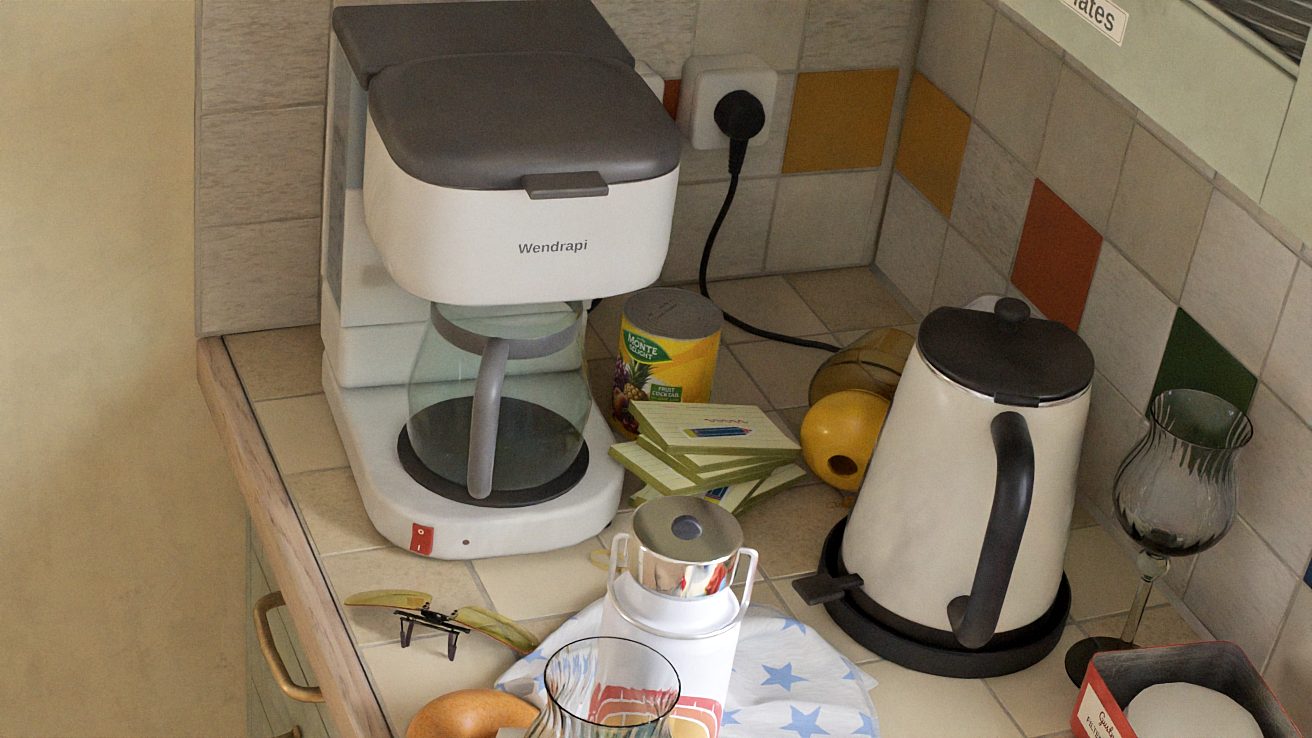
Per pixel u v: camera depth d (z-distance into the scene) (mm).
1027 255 1586
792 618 1399
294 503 1456
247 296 1607
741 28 1621
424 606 1338
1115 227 1470
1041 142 1544
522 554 1423
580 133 1258
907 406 1321
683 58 1619
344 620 1358
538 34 1380
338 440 1523
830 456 1496
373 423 1472
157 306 1590
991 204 1624
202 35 1454
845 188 1760
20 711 1791
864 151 1743
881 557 1364
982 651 1376
